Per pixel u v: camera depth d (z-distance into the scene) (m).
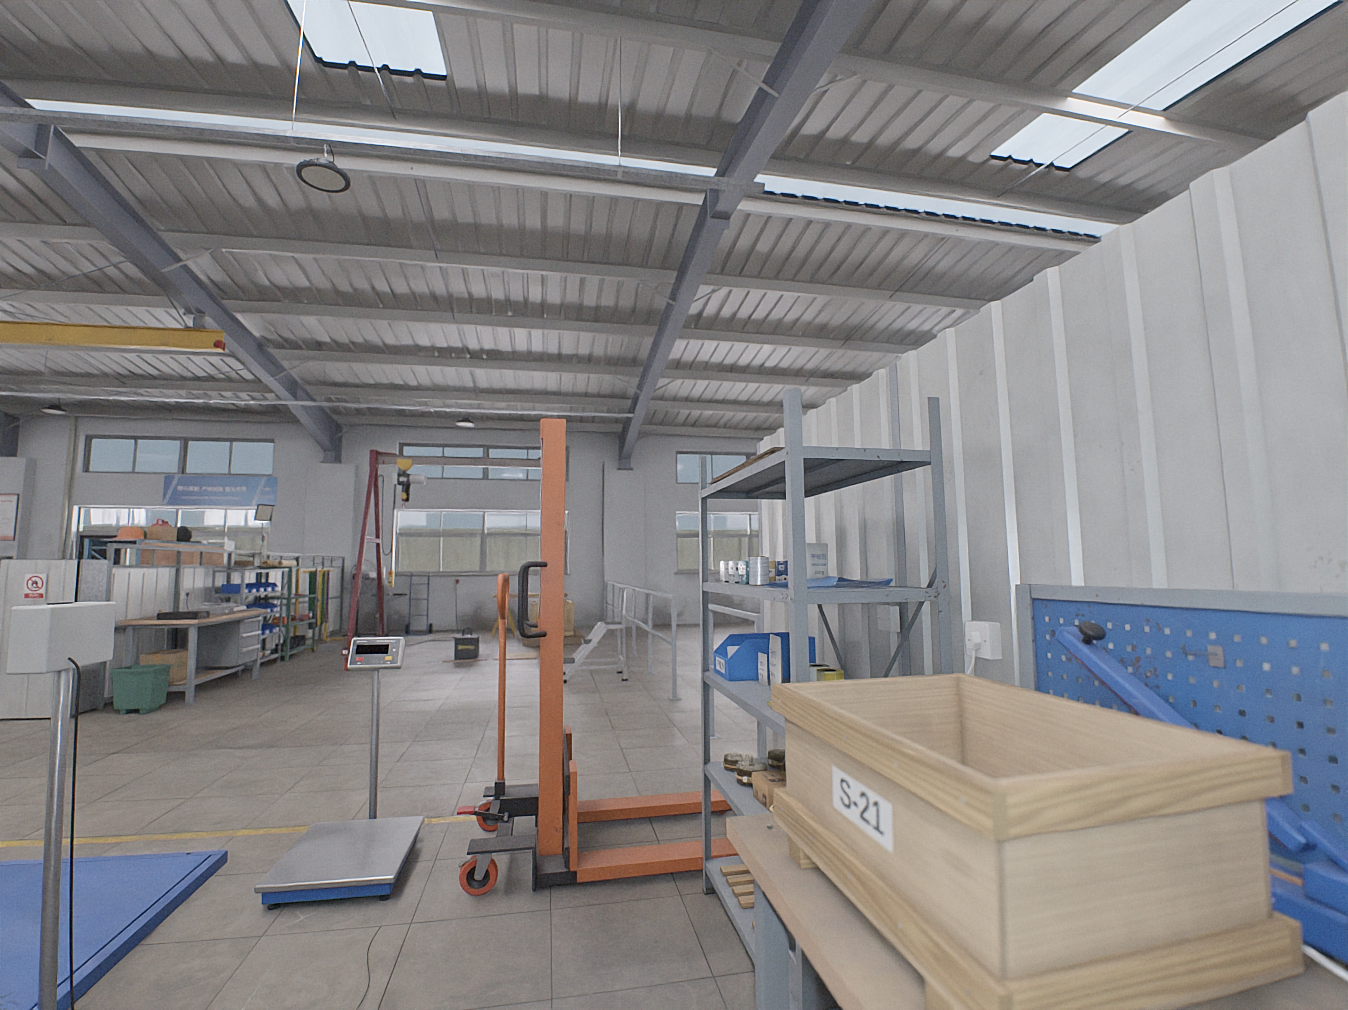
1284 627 0.849
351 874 2.310
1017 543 1.582
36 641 1.487
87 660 1.632
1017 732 1.016
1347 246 0.885
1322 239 0.930
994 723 1.069
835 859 0.859
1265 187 1.011
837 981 0.718
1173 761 0.638
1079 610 1.201
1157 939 0.611
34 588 5.060
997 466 1.635
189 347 7.407
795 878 0.943
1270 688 0.864
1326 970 0.678
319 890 2.264
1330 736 0.789
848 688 1.113
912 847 0.712
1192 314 1.139
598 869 2.420
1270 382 1.007
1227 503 1.059
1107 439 1.323
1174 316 1.174
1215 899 0.632
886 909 0.730
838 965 0.730
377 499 8.843
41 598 5.063
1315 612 0.808
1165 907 0.617
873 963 0.732
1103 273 1.333
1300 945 0.630
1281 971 0.621
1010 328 1.615
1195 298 1.133
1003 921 0.576
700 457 2.555
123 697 5.216
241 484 12.170
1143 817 0.602
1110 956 0.596
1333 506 0.918
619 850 2.564
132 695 5.231
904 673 2.078
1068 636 1.120
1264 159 1.011
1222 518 1.083
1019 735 1.012
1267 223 1.009
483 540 13.145
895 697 1.131
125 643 5.579
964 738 1.144
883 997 0.672
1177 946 0.606
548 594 2.670
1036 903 0.585
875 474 2.028
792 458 1.599
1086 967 0.580
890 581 2.160
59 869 1.548
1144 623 1.064
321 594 10.994
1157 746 0.778
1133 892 0.611
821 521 2.745
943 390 1.867
